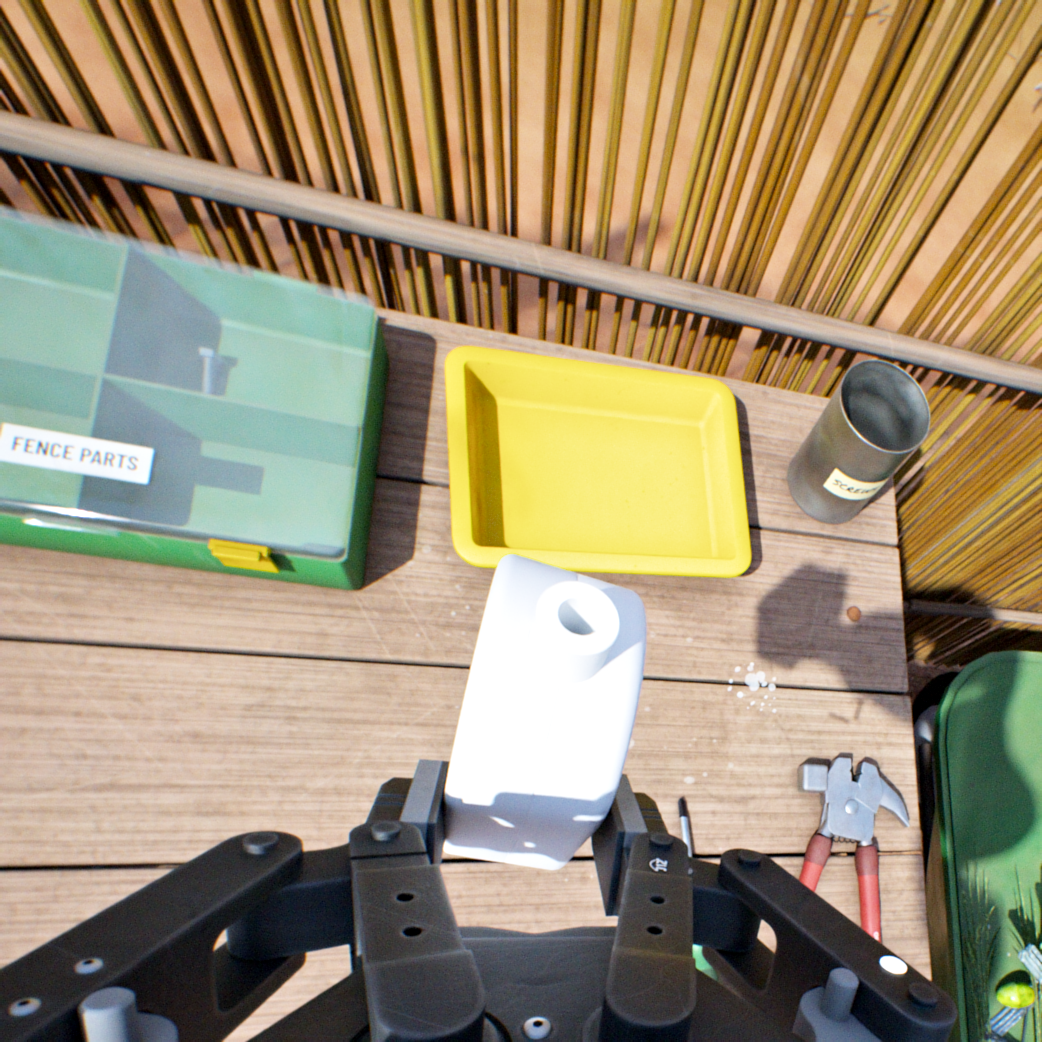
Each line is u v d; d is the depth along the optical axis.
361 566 0.478
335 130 0.438
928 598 1.204
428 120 0.435
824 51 0.405
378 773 0.474
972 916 1.087
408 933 0.098
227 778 0.446
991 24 0.402
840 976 0.115
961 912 1.129
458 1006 0.082
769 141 0.458
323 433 0.460
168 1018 0.096
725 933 0.147
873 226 0.519
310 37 0.391
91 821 0.421
